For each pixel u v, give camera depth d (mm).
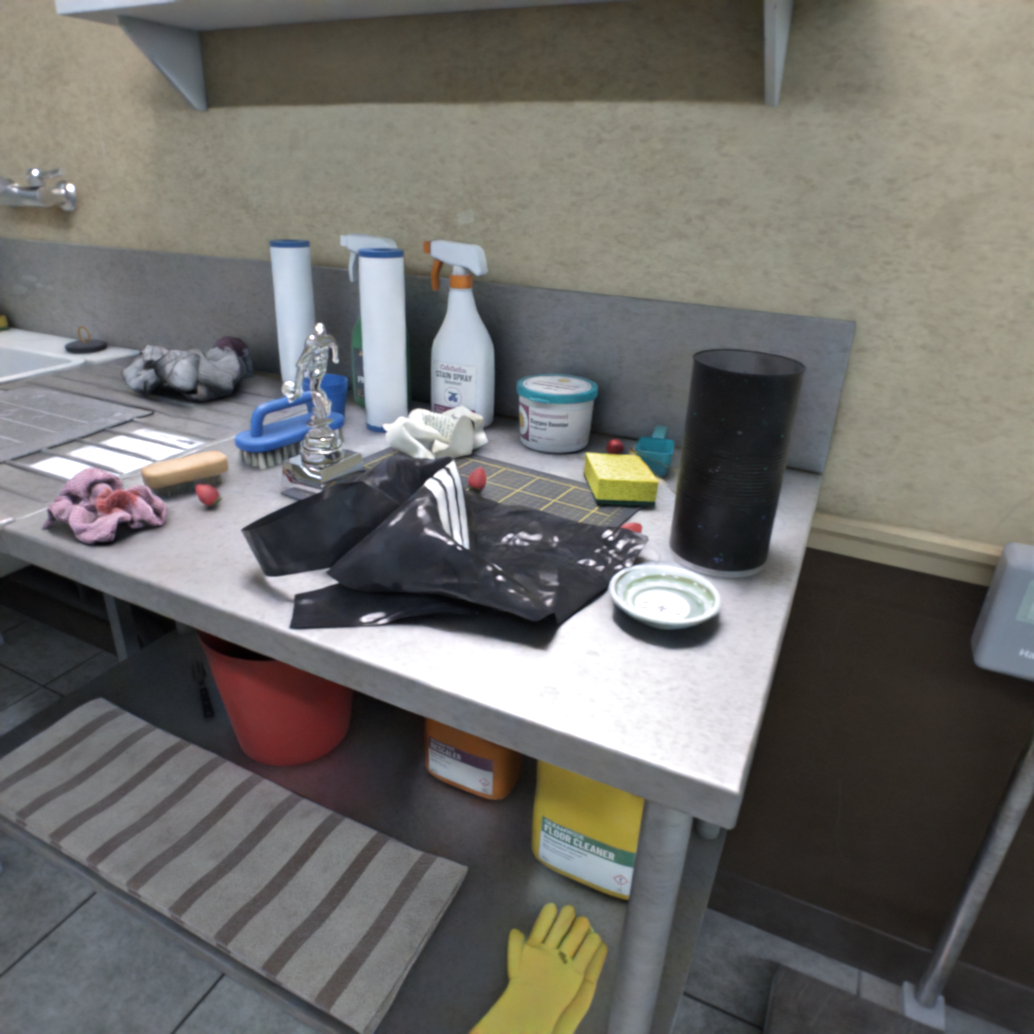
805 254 887
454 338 1033
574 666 566
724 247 925
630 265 987
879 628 1012
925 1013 1109
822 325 896
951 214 806
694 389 667
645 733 500
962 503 907
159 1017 1125
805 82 822
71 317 1532
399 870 1095
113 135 1314
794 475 954
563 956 979
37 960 1198
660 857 544
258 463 922
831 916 1222
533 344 1080
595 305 1016
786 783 1171
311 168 1153
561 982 947
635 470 857
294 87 1115
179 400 1176
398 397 1041
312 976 935
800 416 947
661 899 562
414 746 1360
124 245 1401
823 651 1061
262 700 1207
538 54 940
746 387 626
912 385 885
